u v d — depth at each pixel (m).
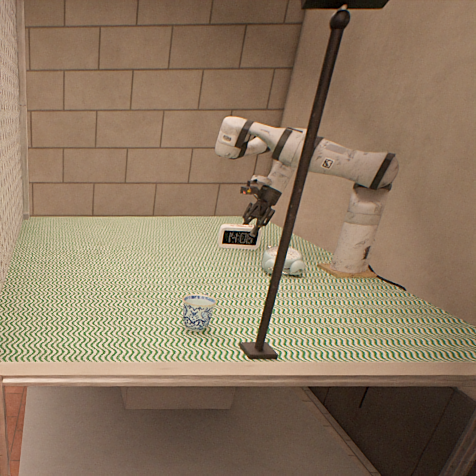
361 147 1.937
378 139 1.828
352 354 0.967
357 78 1.977
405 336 1.043
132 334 1.057
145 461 1.469
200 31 2.523
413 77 1.644
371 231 1.355
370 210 1.326
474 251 1.375
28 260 1.589
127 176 2.909
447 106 1.489
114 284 1.364
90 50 2.593
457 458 1.098
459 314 1.423
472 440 1.051
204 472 1.424
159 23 2.516
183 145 2.805
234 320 1.126
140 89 2.673
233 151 1.431
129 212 3.016
